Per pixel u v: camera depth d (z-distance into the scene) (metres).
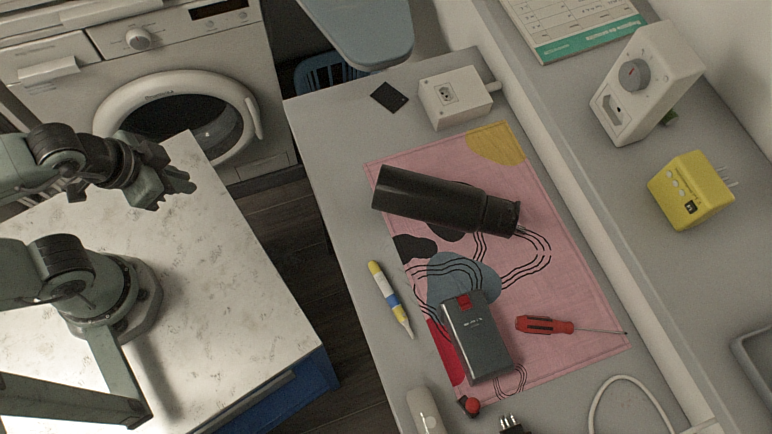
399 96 1.107
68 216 1.101
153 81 1.295
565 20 0.642
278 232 1.949
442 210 0.919
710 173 0.498
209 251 1.075
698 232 0.539
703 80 0.617
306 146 1.058
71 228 1.090
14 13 1.078
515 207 0.902
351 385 1.736
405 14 1.204
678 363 0.842
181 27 1.213
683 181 0.504
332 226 0.989
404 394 0.870
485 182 1.030
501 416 0.859
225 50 1.327
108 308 0.911
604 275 0.960
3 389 0.530
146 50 1.243
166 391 0.965
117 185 0.704
